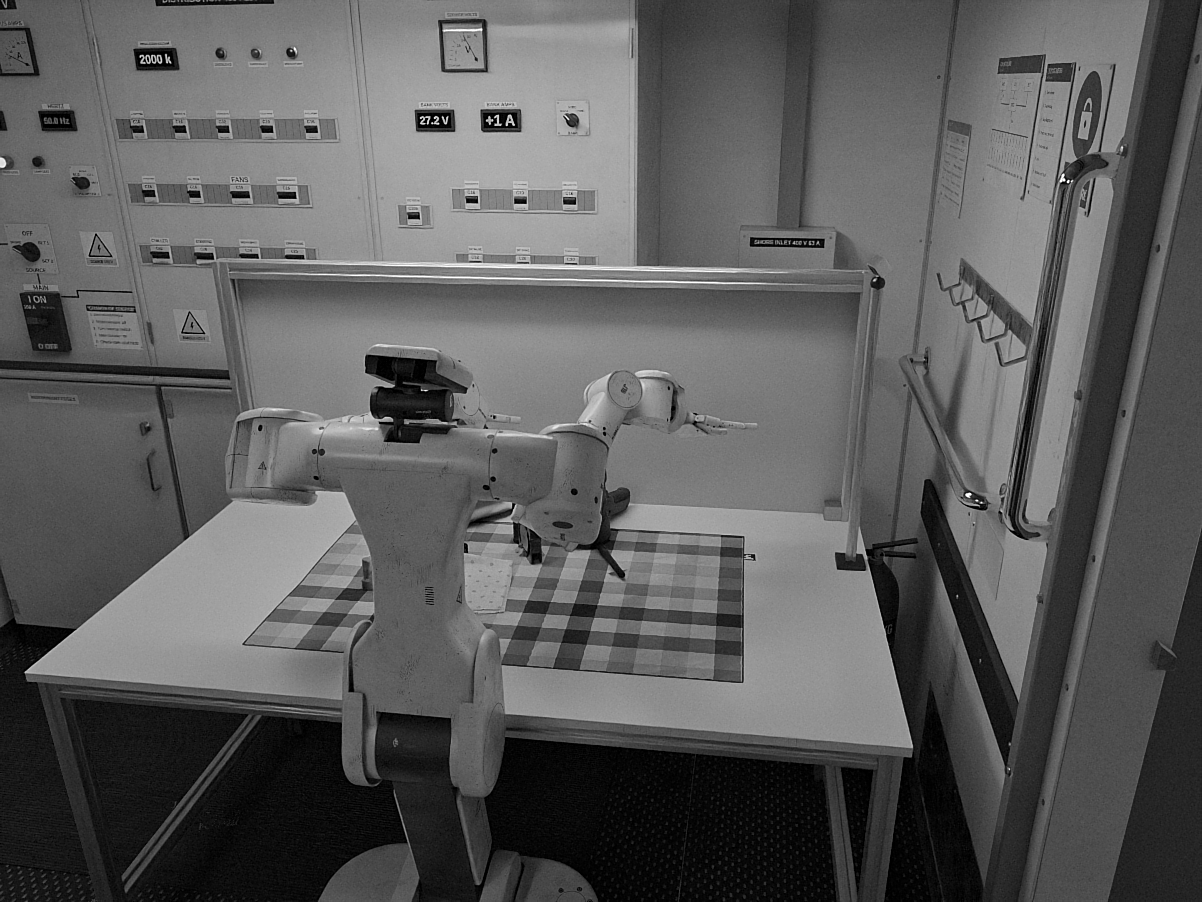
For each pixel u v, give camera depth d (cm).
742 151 266.9
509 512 228.0
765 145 265.3
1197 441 115.1
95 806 182.0
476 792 140.7
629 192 226.0
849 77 255.4
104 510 286.5
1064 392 143.2
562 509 129.1
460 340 223.0
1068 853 140.0
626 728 153.2
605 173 225.6
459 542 139.3
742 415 219.8
